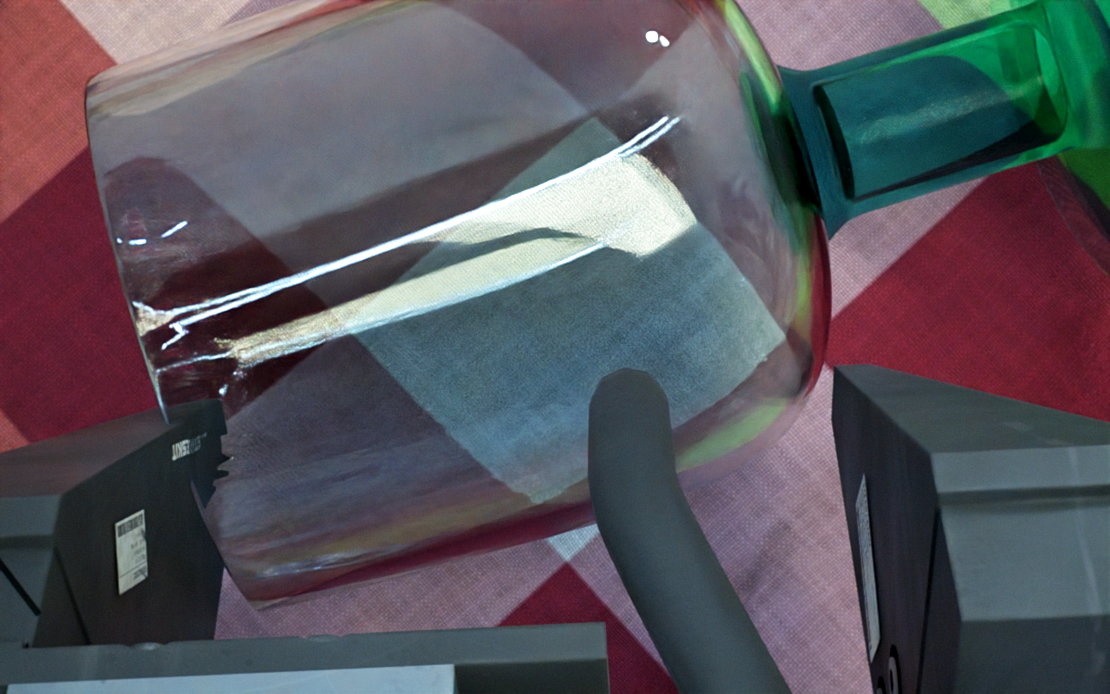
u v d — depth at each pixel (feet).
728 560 1.112
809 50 1.141
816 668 1.104
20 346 1.143
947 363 1.118
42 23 1.163
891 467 0.759
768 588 1.110
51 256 1.148
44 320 1.144
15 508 0.664
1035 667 0.637
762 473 1.116
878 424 0.792
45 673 0.609
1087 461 0.655
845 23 1.141
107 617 0.718
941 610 0.661
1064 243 1.122
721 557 1.112
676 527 0.351
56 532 0.660
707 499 1.116
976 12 1.138
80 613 0.684
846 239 1.128
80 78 1.158
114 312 1.143
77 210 1.150
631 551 0.350
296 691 0.600
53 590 0.658
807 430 1.118
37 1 1.164
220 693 0.601
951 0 1.140
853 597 1.107
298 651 0.610
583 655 0.604
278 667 0.607
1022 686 0.643
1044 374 1.115
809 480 1.115
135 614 0.759
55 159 1.154
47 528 0.657
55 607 0.659
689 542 0.349
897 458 0.741
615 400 0.388
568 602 1.114
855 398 0.867
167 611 0.811
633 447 0.365
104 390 1.138
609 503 0.357
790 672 1.104
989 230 1.125
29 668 0.611
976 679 0.640
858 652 1.104
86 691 0.604
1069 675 0.640
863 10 1.142
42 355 1.142
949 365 1.118
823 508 1.113
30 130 1.156
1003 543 0.641
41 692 0.604
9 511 0.663
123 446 0.786
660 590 0.344
